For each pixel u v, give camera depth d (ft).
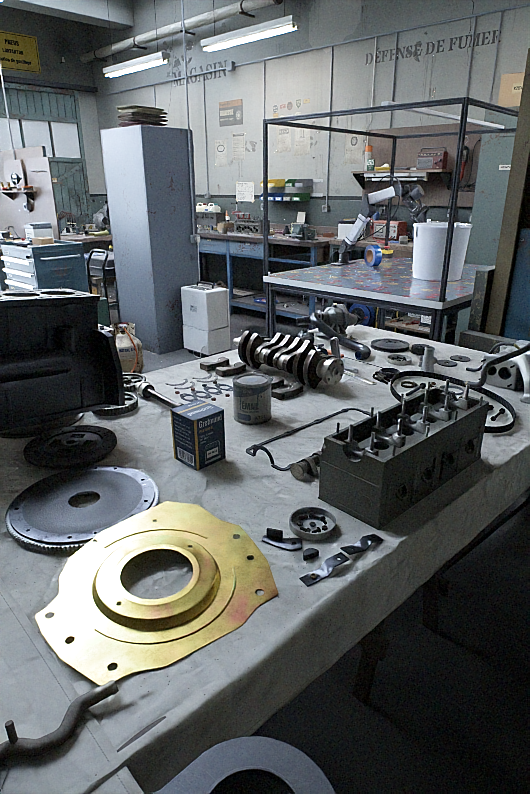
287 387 5.377
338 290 8.756
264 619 2.493
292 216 19.166
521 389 5.312
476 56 13.529
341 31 15.855
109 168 14.187
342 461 3.206
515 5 12.610
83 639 2.339
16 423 3.812
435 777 4.252
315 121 17.382
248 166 19.934
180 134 13.645
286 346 5.708
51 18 23.014
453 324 15.621
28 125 23.318
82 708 2.014
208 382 5.519
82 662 2.233
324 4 15.977
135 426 4.510
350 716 4.763
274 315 10.107
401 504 3.275
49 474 3.758
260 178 19.696
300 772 1.687
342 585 2.691
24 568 2.827
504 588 6.283
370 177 16.453
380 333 7.339
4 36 21.895
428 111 8.049
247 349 5.774
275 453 4.050
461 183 14.597
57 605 2.507
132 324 13.048
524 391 4.985
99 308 13.348
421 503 3.404
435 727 4.656
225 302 14.418
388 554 2.926
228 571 2.772
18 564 2.857
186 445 3.799
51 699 2.092
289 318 19.201
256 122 19.078
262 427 4.486
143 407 4.898
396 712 4.796
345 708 4.837
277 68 17.805
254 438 4.291
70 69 24.178
